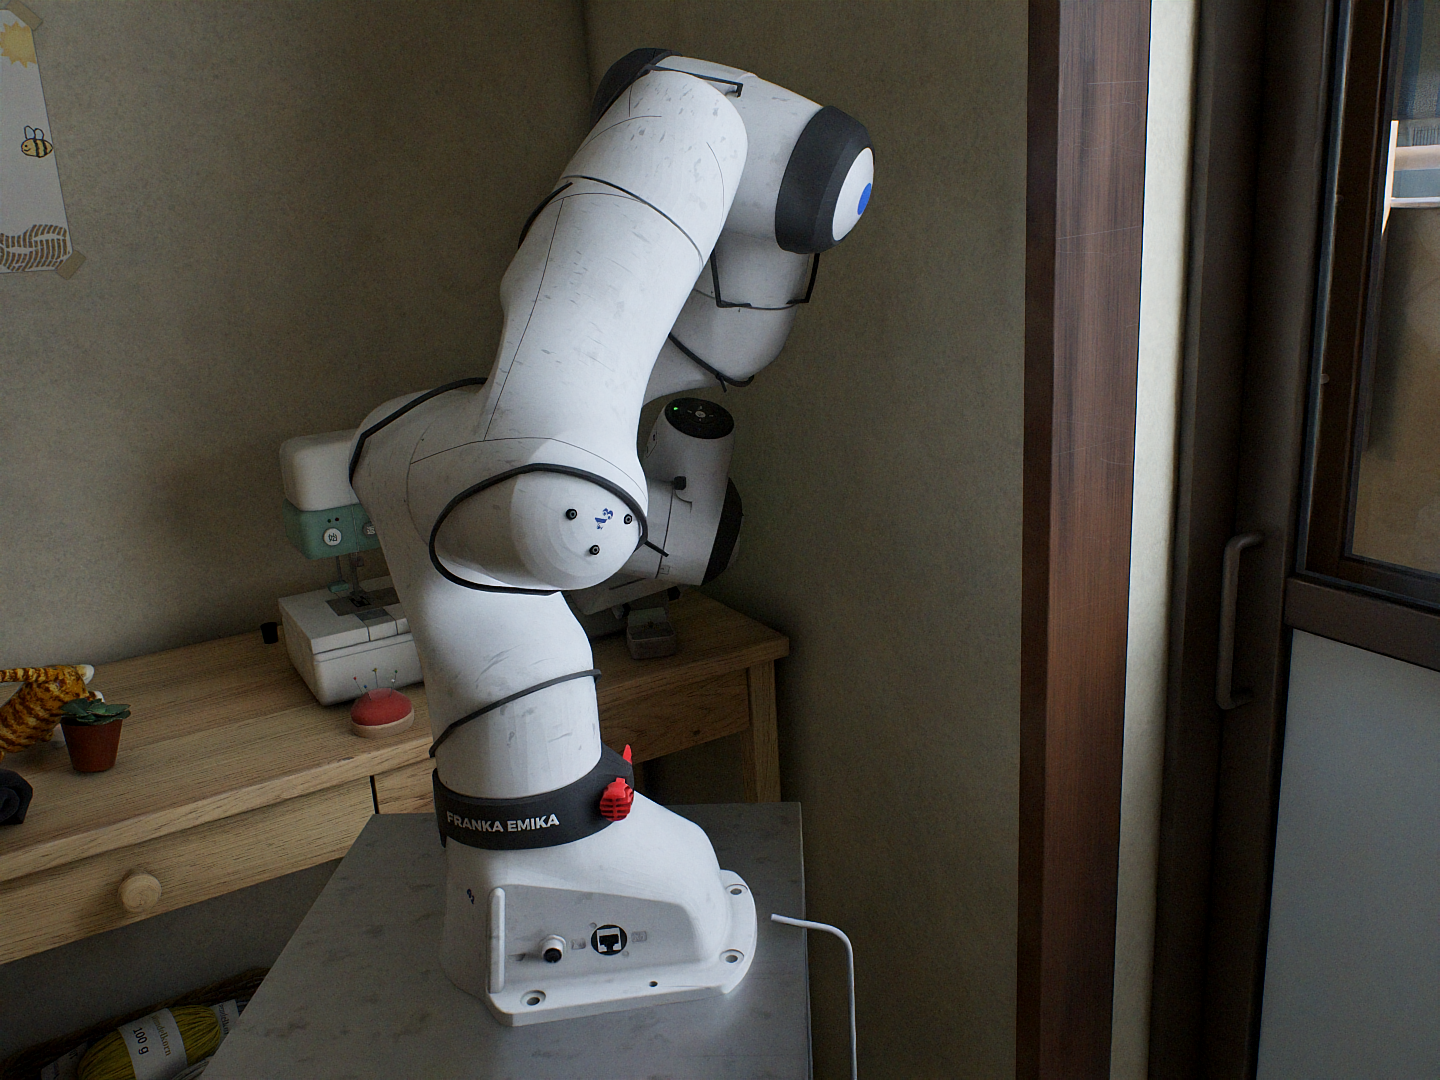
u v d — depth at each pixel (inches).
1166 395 36.77
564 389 27.05
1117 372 35.42
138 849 42.90
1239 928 41.94
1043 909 39.07
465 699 29.17
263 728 48.47
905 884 52.17
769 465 55.13
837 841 56.46
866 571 50.10
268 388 58.22
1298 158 34.54
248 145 55.47
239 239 56.13
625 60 34.17
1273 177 35.33
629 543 26.98
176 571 57.84
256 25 54.57
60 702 45.44
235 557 59.12
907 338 44.84
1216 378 36.91
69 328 53.32
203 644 58.57
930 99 41.27
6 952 41.34
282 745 46.80
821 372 50.10
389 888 36.30
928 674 47.79
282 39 55.25
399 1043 29.50
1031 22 32.22
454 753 29.88
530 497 25.35
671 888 30.73
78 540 55.34
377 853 38.33
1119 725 39.04
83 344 53.74
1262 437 37.36
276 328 57.82
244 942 63.57
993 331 40.84
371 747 46.16
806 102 33.30
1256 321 36.74
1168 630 39.30
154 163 53.65
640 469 27.29
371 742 46.59
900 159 43.22
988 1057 49.35
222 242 55.78
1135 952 42.26
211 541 58.38
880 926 54.63
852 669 52.47
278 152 56.19
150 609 57.60
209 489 57.82
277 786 44.08
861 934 56.22
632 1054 28.64
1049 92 32.16
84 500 55.11
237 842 44.71
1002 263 39.85
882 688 50.77
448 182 60.57
